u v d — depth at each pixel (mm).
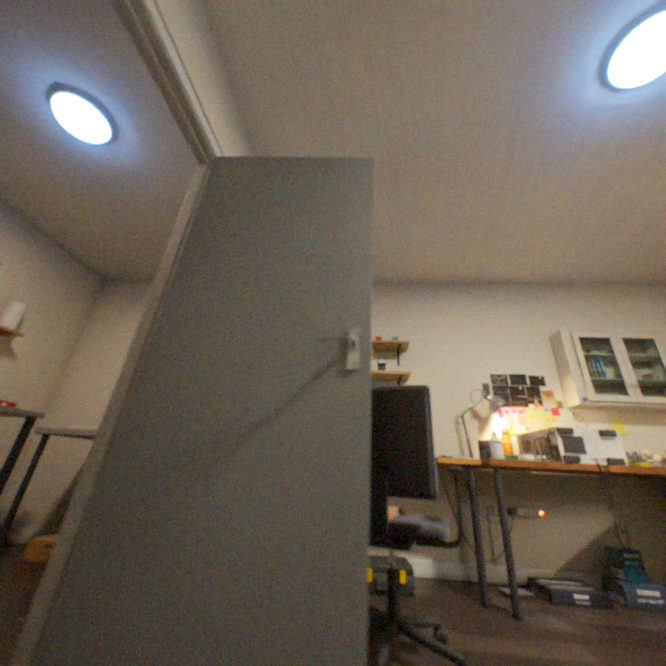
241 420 966
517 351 2816
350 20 1383
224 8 1370
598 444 1878
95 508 873
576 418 2538
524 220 2373
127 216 2563
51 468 2635
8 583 1635
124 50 1529
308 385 1008
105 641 750
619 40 1387
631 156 1875
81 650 744
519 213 2315
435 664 1142
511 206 2260
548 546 2188
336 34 1430
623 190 2090
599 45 1415
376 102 1681
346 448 922
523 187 2111
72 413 2833
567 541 2194
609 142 1807
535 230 2460
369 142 1884
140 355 1113
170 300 1164
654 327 2831
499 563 2165
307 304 1139
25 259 2661
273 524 844
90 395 2897
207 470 907
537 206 2248
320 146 1924
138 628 758
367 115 1744
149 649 741
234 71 1585
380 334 2976
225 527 844
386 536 1100
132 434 957
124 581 799
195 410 984
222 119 1563
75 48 1533
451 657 1052
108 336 3161
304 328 1097
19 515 2493
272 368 1036
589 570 2117
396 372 2578
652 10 1303
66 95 1698
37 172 2214
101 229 2724
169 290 1183
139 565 813
